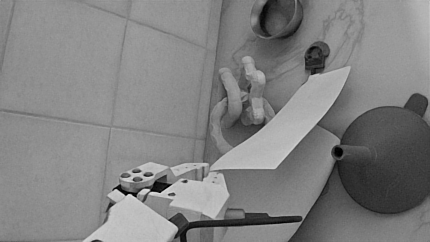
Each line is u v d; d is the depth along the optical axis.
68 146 0.403
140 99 0.475
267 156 0.244
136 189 0.198
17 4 0.354
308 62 0.429
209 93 0.566
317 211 0.396
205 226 0.160
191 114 0.541
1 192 0.347
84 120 0.418
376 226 0.342
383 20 0.368
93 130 0.426
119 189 0.202
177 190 0.196
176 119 0.520
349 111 0.386
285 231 0.359
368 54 0.377
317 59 0.419
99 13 0.427
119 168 0.453
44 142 0.382
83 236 0.417
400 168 0.294
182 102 0.527
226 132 0.527
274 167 0.223
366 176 0.303
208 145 0.552
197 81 0.548
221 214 0.191
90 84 0.422
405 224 0.320
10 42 0.351
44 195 0.382
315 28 0.435
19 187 0.362
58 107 0.394
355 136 0.330
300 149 0.399
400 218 0.325
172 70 0.512
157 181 0.227
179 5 0.518
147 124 0.484
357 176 0.315
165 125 0.506
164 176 0.223
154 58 0.489
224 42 0.560
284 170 0.389
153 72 0.489
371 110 0.358
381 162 0.291
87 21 0.416
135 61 0.467
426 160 0.298
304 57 0.432
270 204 0.367
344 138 0.369
